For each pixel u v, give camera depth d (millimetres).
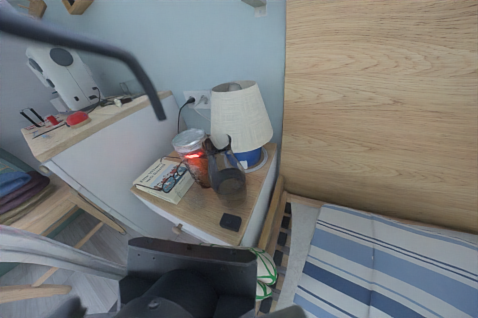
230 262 89
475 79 204
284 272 413
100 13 486
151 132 552
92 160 380
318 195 602
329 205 477
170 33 441
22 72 768
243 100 317
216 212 352
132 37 507
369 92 301
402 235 325
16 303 549
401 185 405
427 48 210
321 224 413
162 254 93
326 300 268
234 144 359
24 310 527
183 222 377
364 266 293
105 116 430
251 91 320
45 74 449
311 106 382
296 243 400
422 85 245
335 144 422
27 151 838
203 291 84
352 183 486
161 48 492
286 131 466
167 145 636
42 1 562
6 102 733
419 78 241
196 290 81
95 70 761
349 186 500
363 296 251
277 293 535
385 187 436
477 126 238
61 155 310
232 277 94
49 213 502
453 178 317
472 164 279
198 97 566
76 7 463
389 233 337
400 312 214
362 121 347
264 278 187
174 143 319
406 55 231
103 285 591
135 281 93
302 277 322
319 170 512
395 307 220
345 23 245
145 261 100
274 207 505
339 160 451
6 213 439
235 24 357
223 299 87
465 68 202
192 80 533
